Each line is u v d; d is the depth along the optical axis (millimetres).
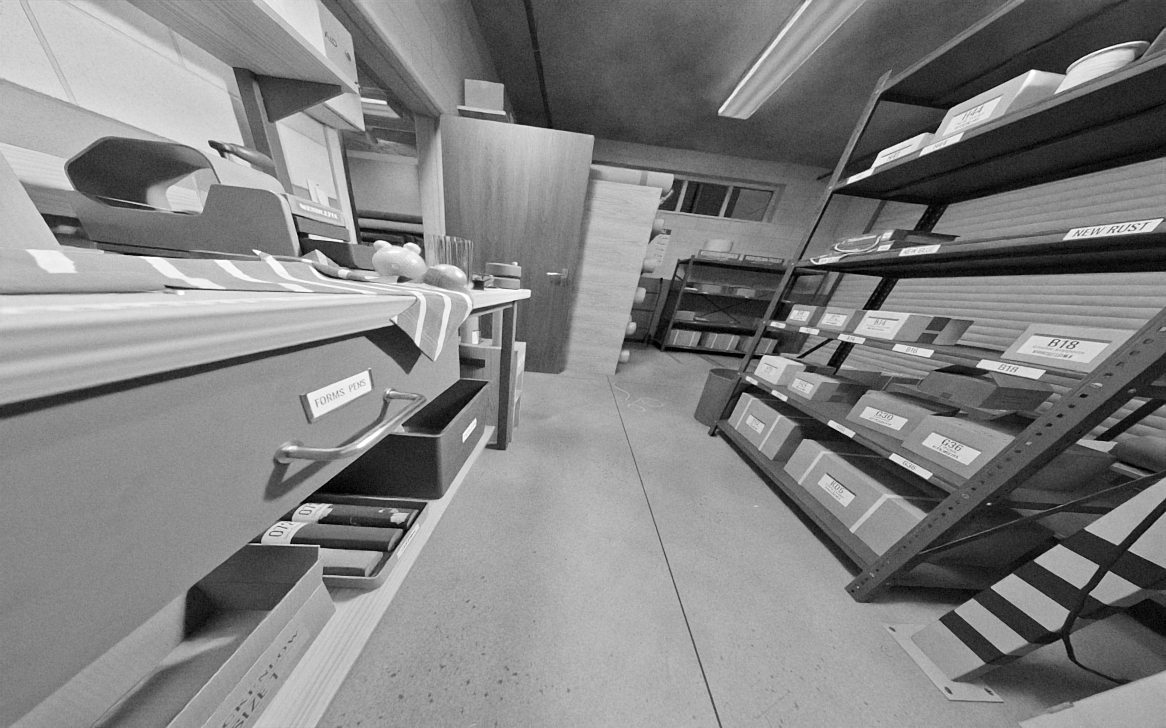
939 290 2377
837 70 1921
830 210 3431
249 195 404
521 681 528
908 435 767
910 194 1042
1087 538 468
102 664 351
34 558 102
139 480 125
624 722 491
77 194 403
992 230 2126
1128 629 741
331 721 459
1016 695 582
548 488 1033
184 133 631
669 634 625
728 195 3448
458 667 538
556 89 2395
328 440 227
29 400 96
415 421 1079
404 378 321
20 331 82
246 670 342
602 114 2672
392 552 602
